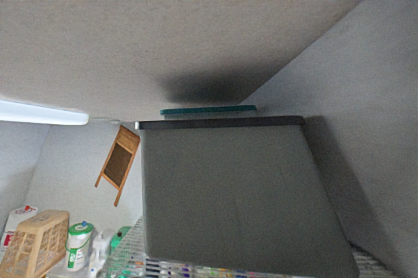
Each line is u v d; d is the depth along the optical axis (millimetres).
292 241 225
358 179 243
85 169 1828
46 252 1277
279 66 394
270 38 275
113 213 1546
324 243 217
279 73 426
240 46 298
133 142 1872
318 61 286
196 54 325
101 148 1924
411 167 174
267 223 240
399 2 164
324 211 234
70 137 2087
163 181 297
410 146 173
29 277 1129
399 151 184
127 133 1946
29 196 1787
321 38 271
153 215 273
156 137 340
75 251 1300
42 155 2028
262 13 216
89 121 1974
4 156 1676
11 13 210
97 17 219
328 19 231
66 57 330
